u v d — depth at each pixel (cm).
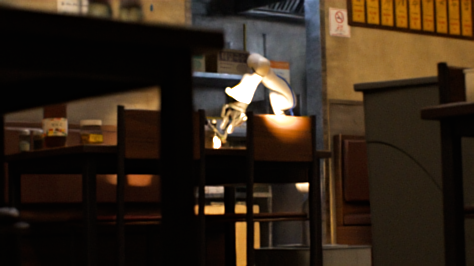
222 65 777.6
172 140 161.8
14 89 201.3
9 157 442.1
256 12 830.8
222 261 521.0
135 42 155.2
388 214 360.3
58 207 508.2
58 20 146.6
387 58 658.6
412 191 355.5
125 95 541.7
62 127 451.2
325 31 628.7
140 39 154.7
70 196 508.3
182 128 162.5
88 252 398.9
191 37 160.4
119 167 400.4
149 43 156.3
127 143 402.8
